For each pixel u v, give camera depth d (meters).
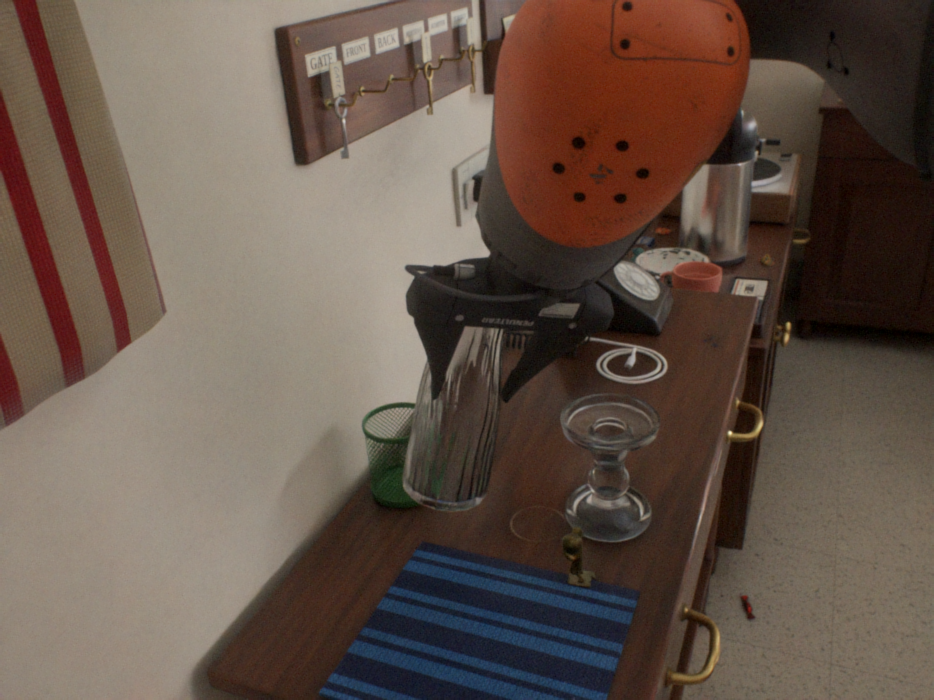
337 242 0.933
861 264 2.668
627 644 0.783
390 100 0.970
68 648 0.645
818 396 2.557
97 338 0.575
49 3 0.513
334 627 0.822
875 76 0.395
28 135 0.504
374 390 1.062
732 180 1.807
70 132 0.542
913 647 1.694
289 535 0.920
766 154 2.399
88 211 0.562
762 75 2.886
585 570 0.873
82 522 0.642
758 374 1.595
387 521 0.963
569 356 1.292
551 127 0.415
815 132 2.906
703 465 1.024
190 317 0.725
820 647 1.707
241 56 0.743
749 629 1.759
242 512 0.833
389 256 1.052
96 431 0.643
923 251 2.586
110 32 0.606
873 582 1.858
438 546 0.913
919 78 0.367
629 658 0.768
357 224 0.969
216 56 0.713
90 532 0.651
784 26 0.461
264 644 0.808
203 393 0.754
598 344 1.322
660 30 0.376
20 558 0.593
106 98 0.611
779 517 2.070
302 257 0.873
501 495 0.994
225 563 0.818
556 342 0.644
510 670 0.758
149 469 0.703
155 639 0.737
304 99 0.812
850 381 2.624
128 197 0.592
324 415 0.956
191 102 0.692
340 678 0.761
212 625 0.811
